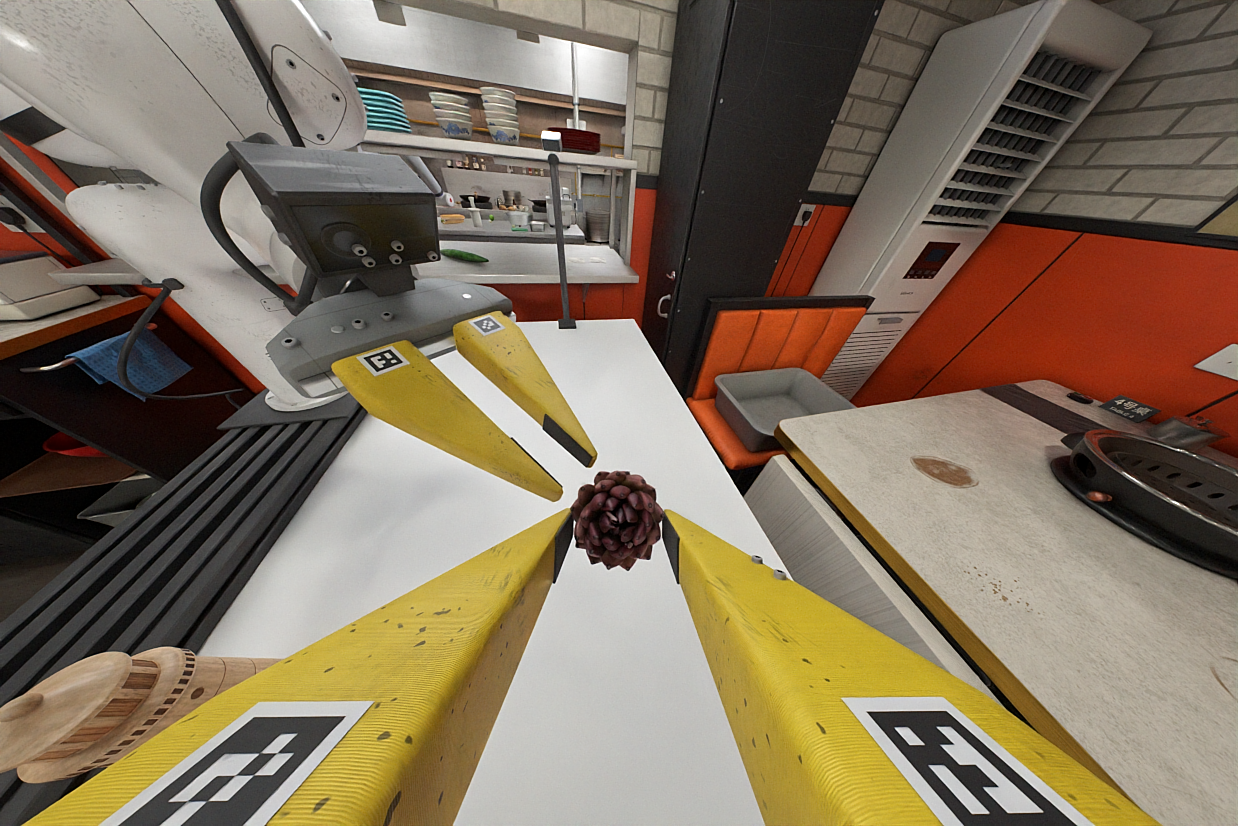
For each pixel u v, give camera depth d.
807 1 0.624
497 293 0.221
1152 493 0.563
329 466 0.447
